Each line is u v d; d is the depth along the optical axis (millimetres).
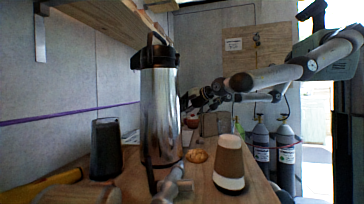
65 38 451
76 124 479
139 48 789
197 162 416
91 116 539
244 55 1541
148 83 402
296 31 1450
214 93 574
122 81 729
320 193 1516
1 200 241
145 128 405
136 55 450
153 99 397
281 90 1066
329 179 1733
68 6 391
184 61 1706
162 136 394
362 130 781
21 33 347
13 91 330
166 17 1471
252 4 1535
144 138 407
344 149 879
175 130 413
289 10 1460
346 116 860
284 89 1071
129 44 718
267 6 1504
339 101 913
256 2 1527
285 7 1468
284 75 533
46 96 395
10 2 329
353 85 818
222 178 295
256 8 1527
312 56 587
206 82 1653
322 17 888
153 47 403
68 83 456
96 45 571
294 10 1451
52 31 414
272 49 1481
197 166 404
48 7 381
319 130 2719
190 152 447
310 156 2310
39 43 377
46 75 397
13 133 328
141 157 417
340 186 914
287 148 1328
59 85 430
